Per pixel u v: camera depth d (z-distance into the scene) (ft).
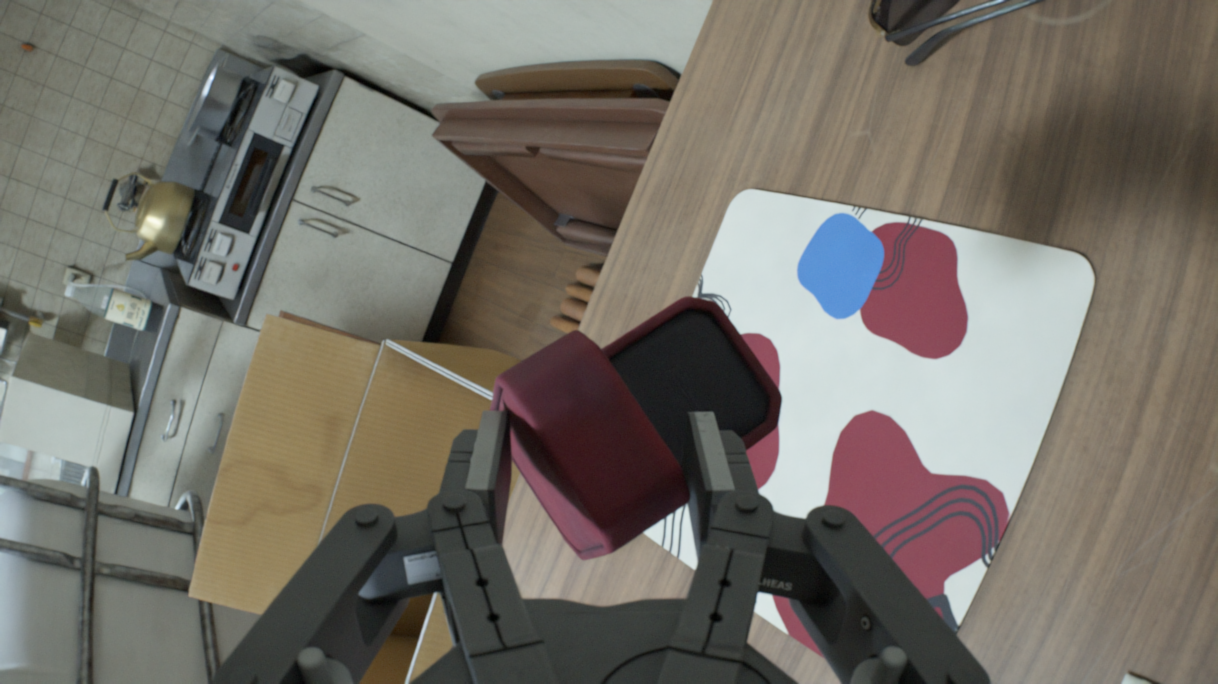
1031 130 1.160
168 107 6.784
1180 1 0.975
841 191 1.450
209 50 6.878
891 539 1.155
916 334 1.232
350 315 6.711
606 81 3.742
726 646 0.381
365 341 3.289
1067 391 1.009
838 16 1.579
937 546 1.090
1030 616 0.946
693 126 1.848
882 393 1.250
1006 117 1.204
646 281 1.811
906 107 1.380
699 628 0.395
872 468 1.222
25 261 6.229
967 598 1.024
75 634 2.975
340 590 0.434
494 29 3.813
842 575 0.457
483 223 7.498
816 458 1.312
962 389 1.139
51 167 6.189
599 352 0.624
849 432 1.277
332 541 0.475
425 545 0.501
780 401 0.810
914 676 0.380
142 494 5.869
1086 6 1.113
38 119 5.988
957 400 1.140
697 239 1.721
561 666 0.393
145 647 3.207
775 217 1.551
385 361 3.087
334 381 2.978
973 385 1.126
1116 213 1.009
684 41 3.055
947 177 1.272
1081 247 1.046
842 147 1.477
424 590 0.515
